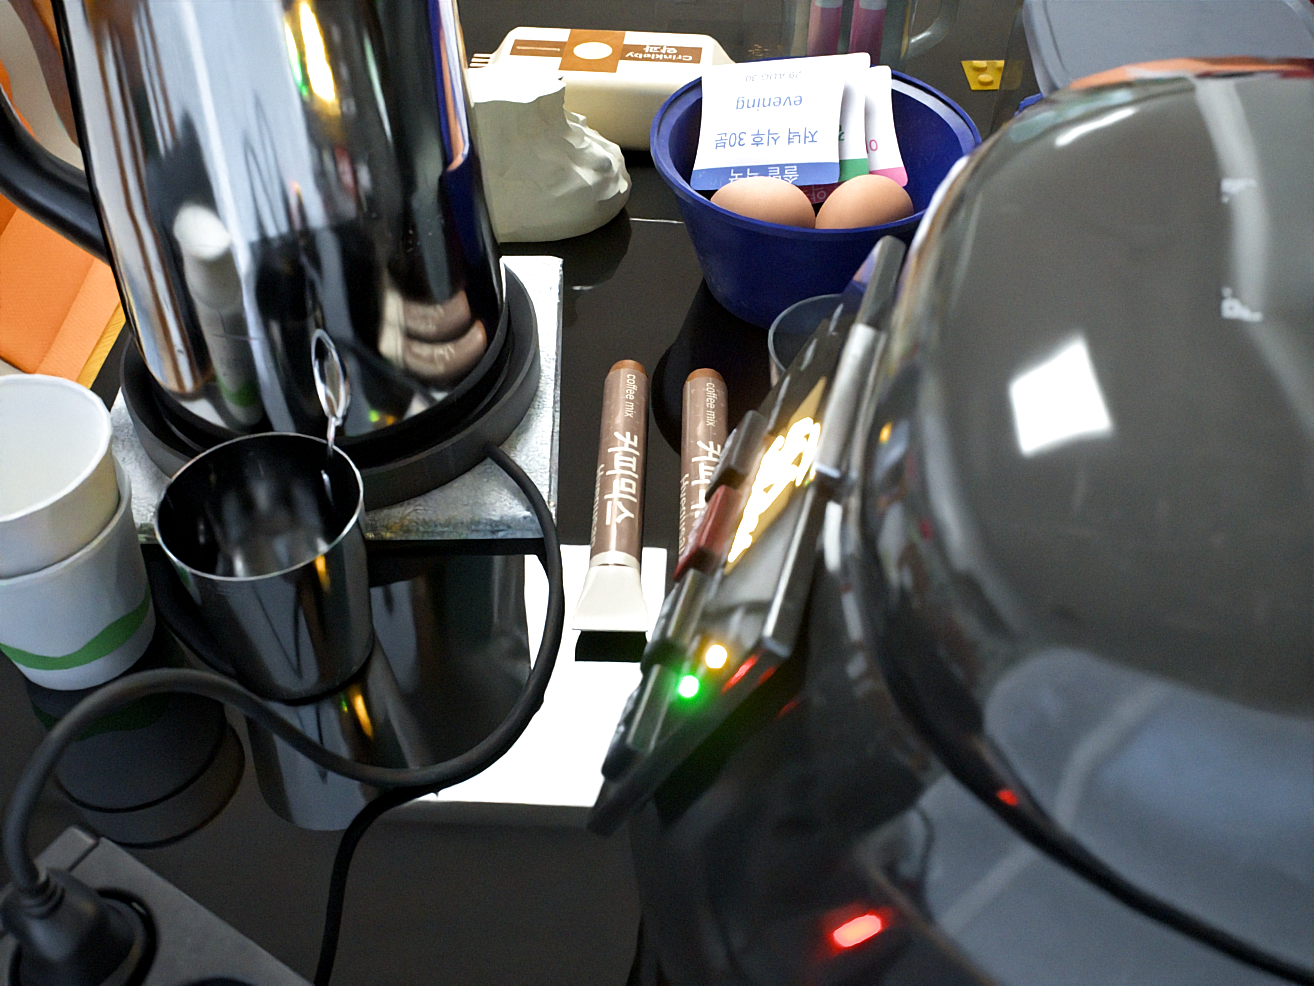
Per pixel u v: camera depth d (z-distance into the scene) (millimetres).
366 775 447
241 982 371
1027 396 245
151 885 389
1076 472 230
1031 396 244
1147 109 311
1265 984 220
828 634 280
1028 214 287
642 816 358
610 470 546
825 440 311
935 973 266
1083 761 213
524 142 659
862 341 337
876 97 632
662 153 605
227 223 450
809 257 577
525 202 669
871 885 269
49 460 476
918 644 239
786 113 620
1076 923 235
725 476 415
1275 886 203
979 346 258
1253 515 217
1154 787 208
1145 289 258
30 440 470
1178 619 211
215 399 508
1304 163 287
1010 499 231
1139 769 209
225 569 490
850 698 268
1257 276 258
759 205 590
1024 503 229
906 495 248
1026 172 301
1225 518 218
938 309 275
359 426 518
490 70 667
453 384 535
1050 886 236
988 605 227
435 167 476
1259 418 231
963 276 277
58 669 475
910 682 243
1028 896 239
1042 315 259
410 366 512
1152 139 298
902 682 246
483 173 519
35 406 461
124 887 389
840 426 315
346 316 483
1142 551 218
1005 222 287
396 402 518
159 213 454
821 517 302
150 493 543
